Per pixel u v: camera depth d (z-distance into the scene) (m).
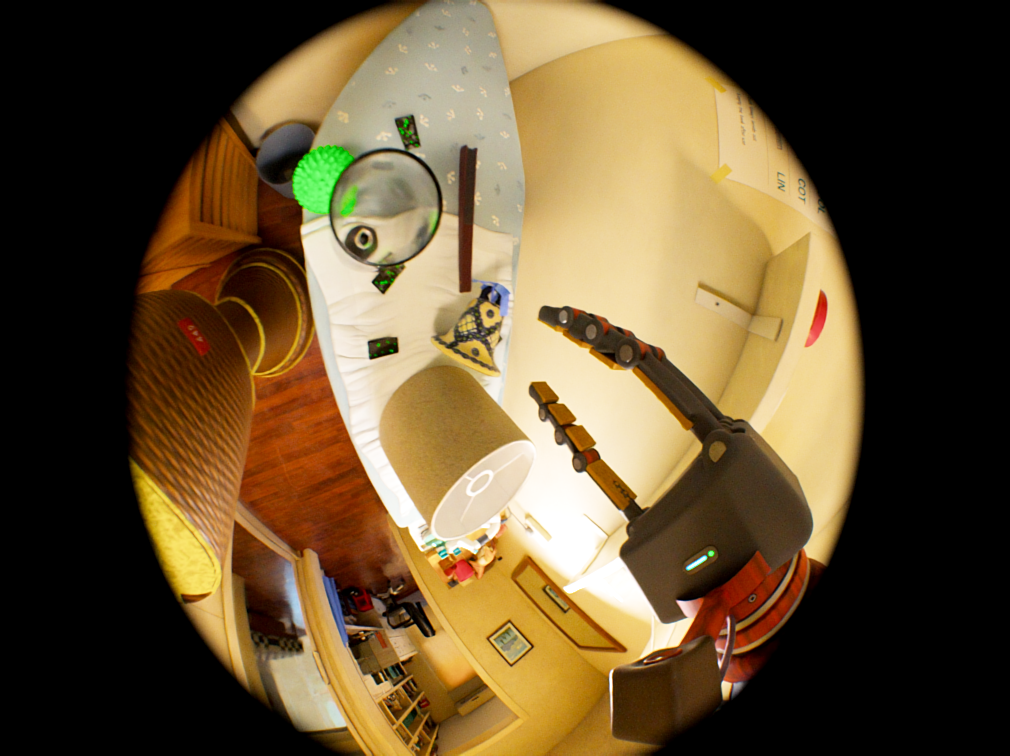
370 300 0.244
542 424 0.607
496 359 0.463
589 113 0.196
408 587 2.956
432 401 0.302
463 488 0.433
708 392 0.238
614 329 0.108
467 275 0.307
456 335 0.285
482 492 0.421
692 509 0.052
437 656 2.087
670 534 0.059
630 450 0.394
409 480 0.265
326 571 1.411
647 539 0.069
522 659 0.811
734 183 0.086
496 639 0.946
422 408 0.297
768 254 0.091
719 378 0.217
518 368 0.627
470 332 0.281
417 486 0.252
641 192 0.221
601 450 0.459
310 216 0.140
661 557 0.060
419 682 1.565
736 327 0.175
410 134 0.149
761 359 0.108
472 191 0.237
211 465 0.081
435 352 0.355
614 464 0.435
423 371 0.350
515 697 0.555
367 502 1.475
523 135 0.328
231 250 0.287
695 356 0.248
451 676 1.779
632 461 0.394
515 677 0.693
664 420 0.319
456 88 0.128
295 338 0.598
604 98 0.153
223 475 0.100
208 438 0.085
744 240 0.118
